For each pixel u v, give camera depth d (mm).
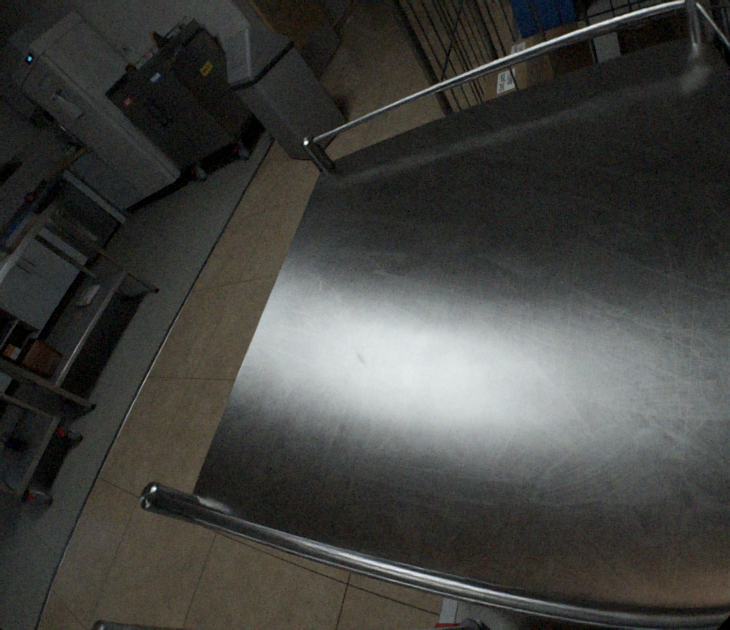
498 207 335
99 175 4266
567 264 271
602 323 236
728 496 158
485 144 391
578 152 320
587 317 243
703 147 257
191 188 3944
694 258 224
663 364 205
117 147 3718
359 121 480
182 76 2906
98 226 4558
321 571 1136
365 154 511
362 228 425
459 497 227
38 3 3166
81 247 4387
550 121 358
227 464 342
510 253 302
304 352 367
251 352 411
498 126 395
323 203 500
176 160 3634
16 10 3239
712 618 111
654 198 260
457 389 265
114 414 2316
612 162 295
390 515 243
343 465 280
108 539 1728
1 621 1861
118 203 4646
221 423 376
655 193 261
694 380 192
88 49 3287
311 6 3659
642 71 329
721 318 199
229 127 3246
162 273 3102
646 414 197
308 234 478
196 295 2556
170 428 1926
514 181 341
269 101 2385
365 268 386
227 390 1843
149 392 2223
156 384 2227
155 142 3495
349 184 490
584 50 1004
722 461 167
